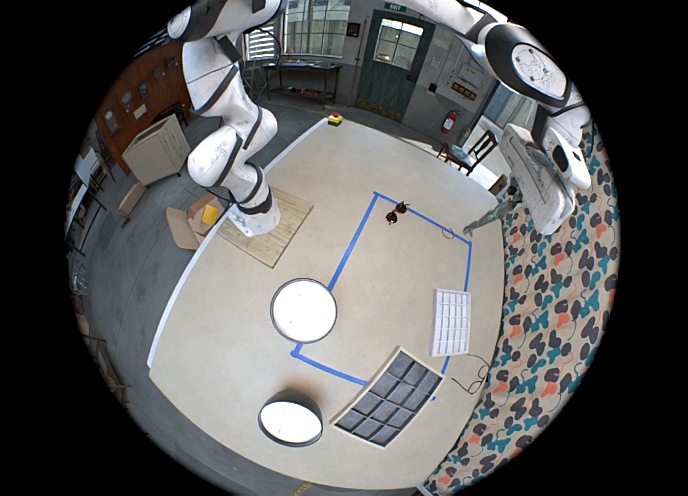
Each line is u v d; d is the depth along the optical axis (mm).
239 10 60
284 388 410
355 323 535
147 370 692
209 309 480
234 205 549
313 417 293
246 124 302
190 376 347
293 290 439
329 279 589
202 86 166
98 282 786
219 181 323
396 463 267
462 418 360
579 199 244
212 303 491
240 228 599
